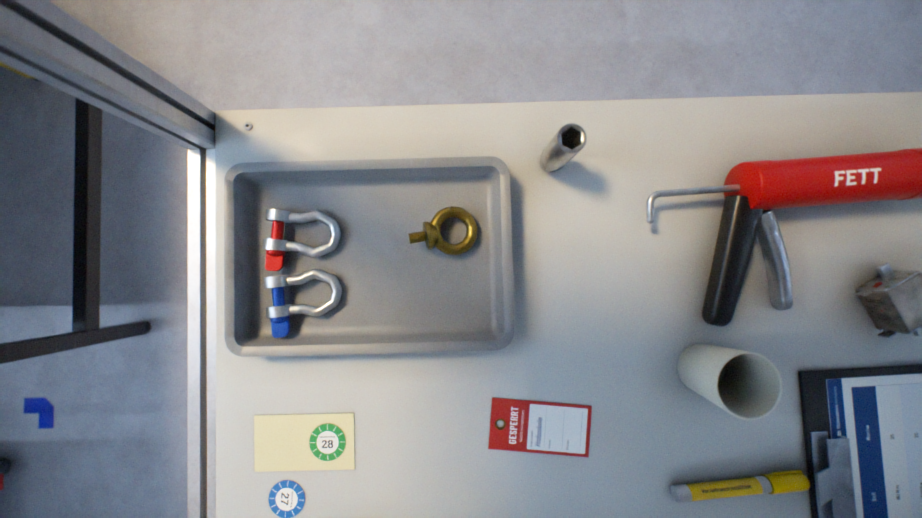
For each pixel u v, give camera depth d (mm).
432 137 416
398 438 405
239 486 404
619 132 415
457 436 404
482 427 405
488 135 416
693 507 401
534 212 413
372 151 416
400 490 403
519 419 404
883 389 400
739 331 407
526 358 407
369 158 415
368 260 409
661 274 410
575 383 406
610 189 413
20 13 239
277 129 417
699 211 412
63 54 255
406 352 378
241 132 417
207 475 416
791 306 389
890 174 362
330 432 403
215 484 415
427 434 405
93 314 1031
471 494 402
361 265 409
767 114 415
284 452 403
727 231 384
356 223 410
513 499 402
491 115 417
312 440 403
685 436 403
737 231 379
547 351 407
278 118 417
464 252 399
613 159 414
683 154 414
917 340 406
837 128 414
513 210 413
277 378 407
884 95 416
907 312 378
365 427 405
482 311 407
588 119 416
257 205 412
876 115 415
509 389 406
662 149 414
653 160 414
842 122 415
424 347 378
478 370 407
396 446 404
